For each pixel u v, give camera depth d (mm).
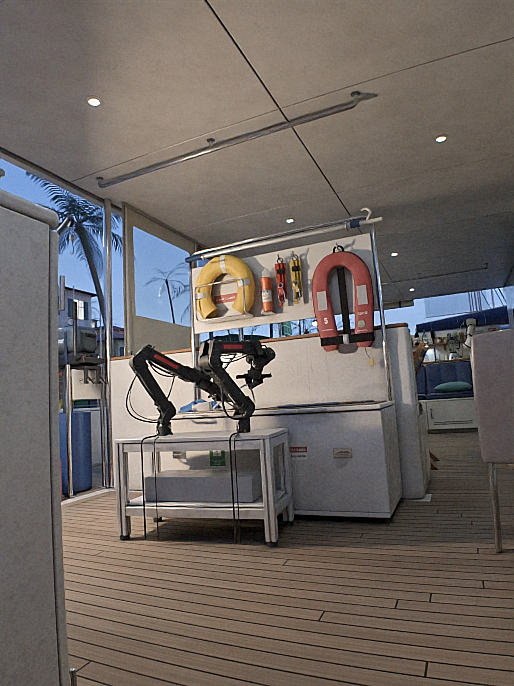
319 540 1684
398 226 4242
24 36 1751
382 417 1876
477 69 2120
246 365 2653
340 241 2448
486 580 1210
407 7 1739
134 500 1902
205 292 2677
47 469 570
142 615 1149
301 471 1979
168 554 1626
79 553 1679
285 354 2558
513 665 815
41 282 595
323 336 2392
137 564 1535
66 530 2010
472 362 1482
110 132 2477
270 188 3309
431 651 895
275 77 2127
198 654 950
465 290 7323
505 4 1726
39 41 1786
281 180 3195
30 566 528
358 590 1223
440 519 1827
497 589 1148
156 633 1050
